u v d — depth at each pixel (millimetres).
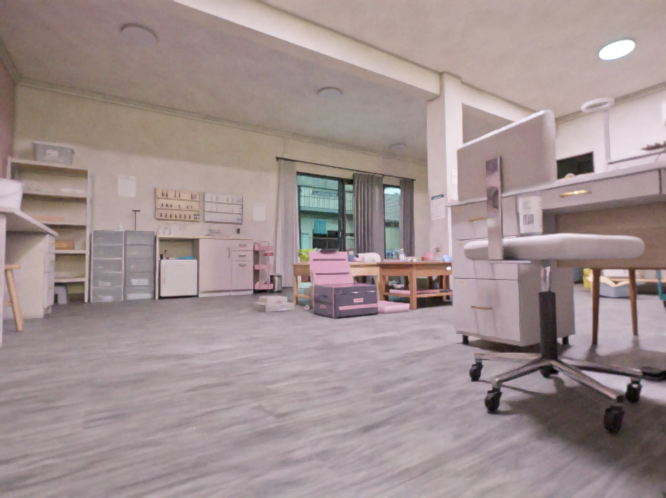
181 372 1420
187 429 922
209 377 1352
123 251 4506
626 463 745
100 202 4731
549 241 946
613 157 5094
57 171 4478
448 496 645
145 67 4123
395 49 3830
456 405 1060
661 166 1166
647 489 659
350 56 3611
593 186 1347
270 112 5369
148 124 5078
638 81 4564
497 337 1675
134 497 652
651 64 4174
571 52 3919
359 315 2934
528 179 966
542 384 1235
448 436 870
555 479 693
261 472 727
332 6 3183
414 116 5570
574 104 5208
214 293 5059
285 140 6194
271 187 6032
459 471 723
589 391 1163
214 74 4290
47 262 3065
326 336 2107
